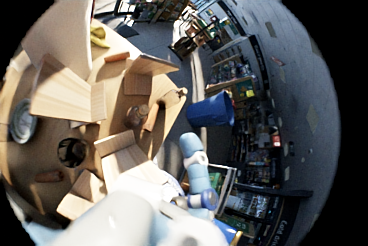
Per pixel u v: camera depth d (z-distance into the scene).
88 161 0.136
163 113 0.260
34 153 0.053
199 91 2.072
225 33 2.847
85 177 0.118
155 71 0.158
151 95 0.239
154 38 1.316
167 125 0.267
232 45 2.476
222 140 2.814
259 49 1.781
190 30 1.087
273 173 2.441
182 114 1.602
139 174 0.108
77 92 0.085
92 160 0.142
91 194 0.111
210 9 1.810
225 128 3.116
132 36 1.014
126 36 0.935
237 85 1.578
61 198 0.077
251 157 2.468
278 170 2.284
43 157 0.069
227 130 3.287
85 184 0.112
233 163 2.744
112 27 0.750
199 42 1.354
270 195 0.909
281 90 1.723
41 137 0.069
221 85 1.832
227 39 3.134
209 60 3.142
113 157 0.134
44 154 0.071
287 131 1.785
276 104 2.736
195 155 0.068
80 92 0.092
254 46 1.833
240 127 3.485
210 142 2.207
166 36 1.551
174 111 0.287
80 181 0.106
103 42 0.138
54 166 0.084
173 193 0.377
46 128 0.079
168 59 1.507
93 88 0.121
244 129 3.260
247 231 0.329
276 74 1.664
